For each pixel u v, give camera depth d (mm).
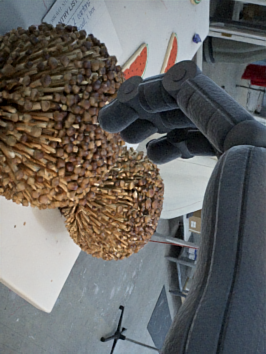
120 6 403
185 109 129
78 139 215
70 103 200
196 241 4855
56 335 1984
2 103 215
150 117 164
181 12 607
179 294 5073
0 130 211
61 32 202
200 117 121
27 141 215
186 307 92
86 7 338
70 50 200
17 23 257
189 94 125
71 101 200
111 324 2956
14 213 339
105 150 247
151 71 571
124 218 378
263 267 93
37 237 394
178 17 602
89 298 2351
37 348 1787
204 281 95
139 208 383
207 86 123
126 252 412
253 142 107
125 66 466
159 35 550
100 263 2389
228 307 86
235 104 116
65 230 456
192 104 123
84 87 215
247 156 103
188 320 87
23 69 204
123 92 146
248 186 98
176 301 6024
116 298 2915
